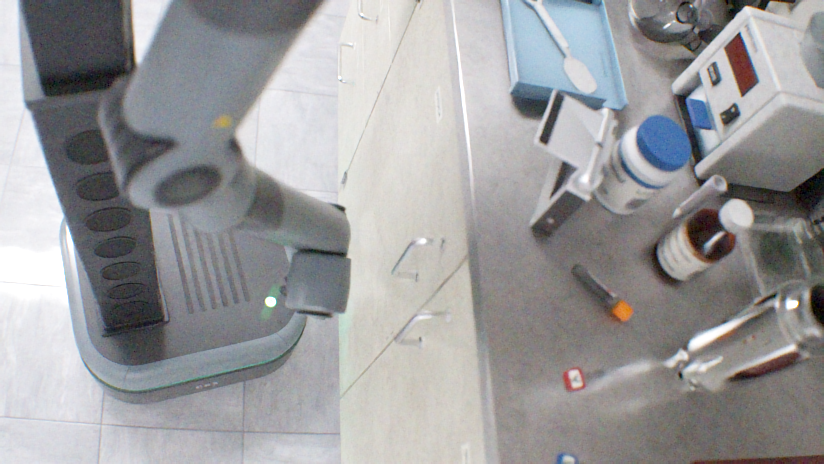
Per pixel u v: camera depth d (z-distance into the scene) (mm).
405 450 932
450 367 788
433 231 891
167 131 437
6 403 1310
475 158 757
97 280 997
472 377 721
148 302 1147
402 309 1004
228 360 1258
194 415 1420
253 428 1444
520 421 638
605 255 750
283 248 1373
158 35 407
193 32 381
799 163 808
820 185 860
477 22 854
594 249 749
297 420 1478
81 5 531
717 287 777
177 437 1389
